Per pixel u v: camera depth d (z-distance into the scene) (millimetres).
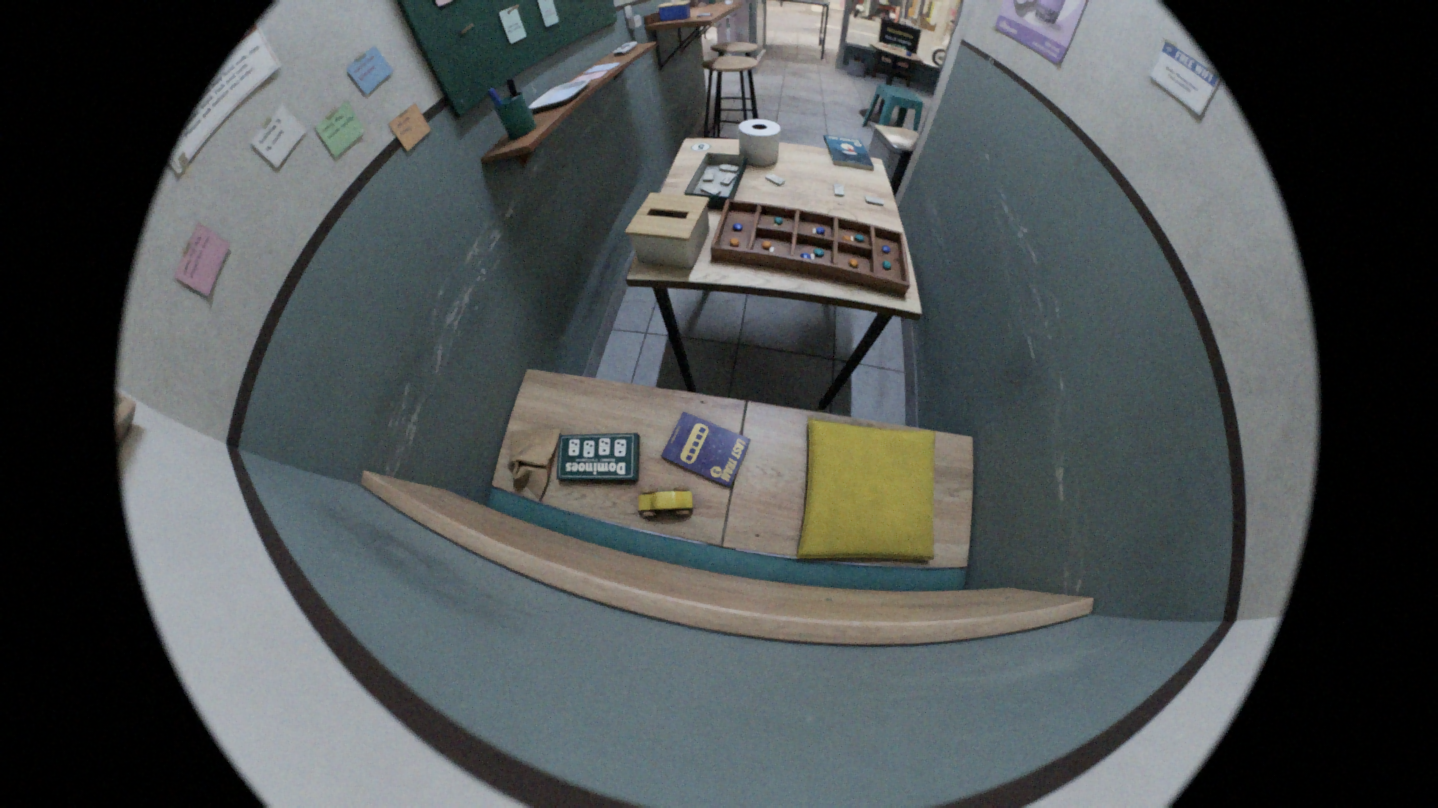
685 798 78
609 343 1424
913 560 681
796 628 311
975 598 412
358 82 146
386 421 452
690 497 729
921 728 128
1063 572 359
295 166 129
